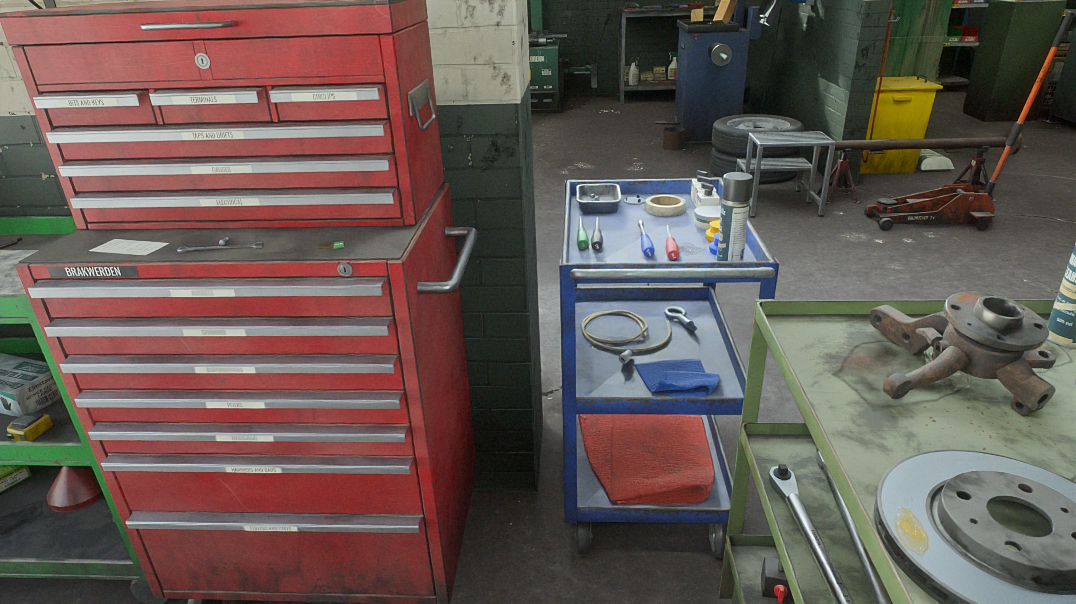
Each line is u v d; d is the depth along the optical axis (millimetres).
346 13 1093
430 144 1373
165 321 1191
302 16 1098
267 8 1097
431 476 1331
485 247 1659
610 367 1737
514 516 1922
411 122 1220
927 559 668
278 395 1244
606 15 7348
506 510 1944
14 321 1266
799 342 1089
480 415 1892
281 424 1292
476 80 1479
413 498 1359
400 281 1137
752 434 1280
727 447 2158
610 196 1901
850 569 1001
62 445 1400
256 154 1210
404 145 1188
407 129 1192
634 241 1607
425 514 1377
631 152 5436
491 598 1678
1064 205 4015
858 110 4263
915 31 4646
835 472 795
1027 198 4146
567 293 1424
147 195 1241
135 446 1336
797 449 1245
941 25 4620
